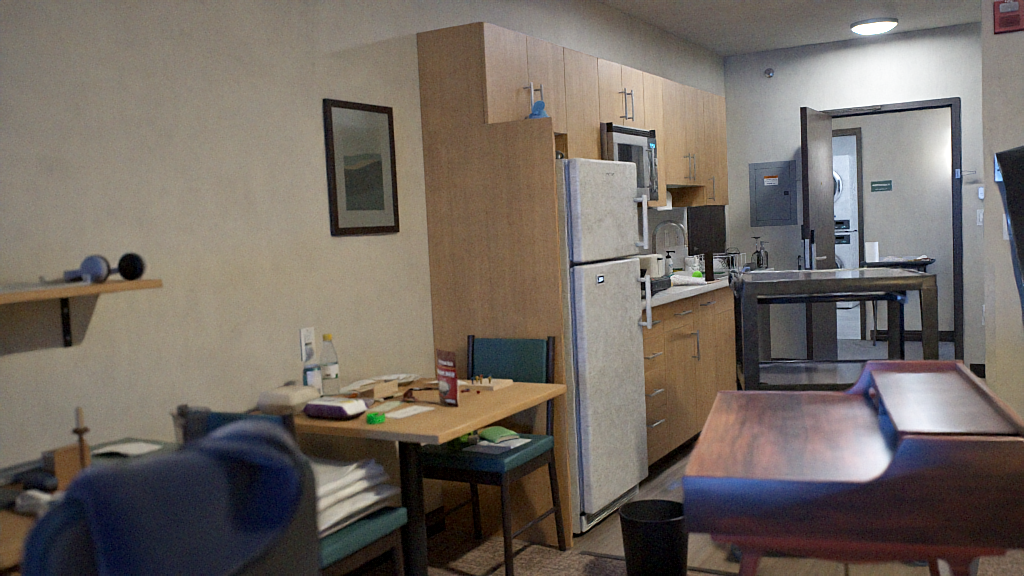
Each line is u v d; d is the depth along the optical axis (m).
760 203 7.606
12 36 2.376
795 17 6.246
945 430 1.990
